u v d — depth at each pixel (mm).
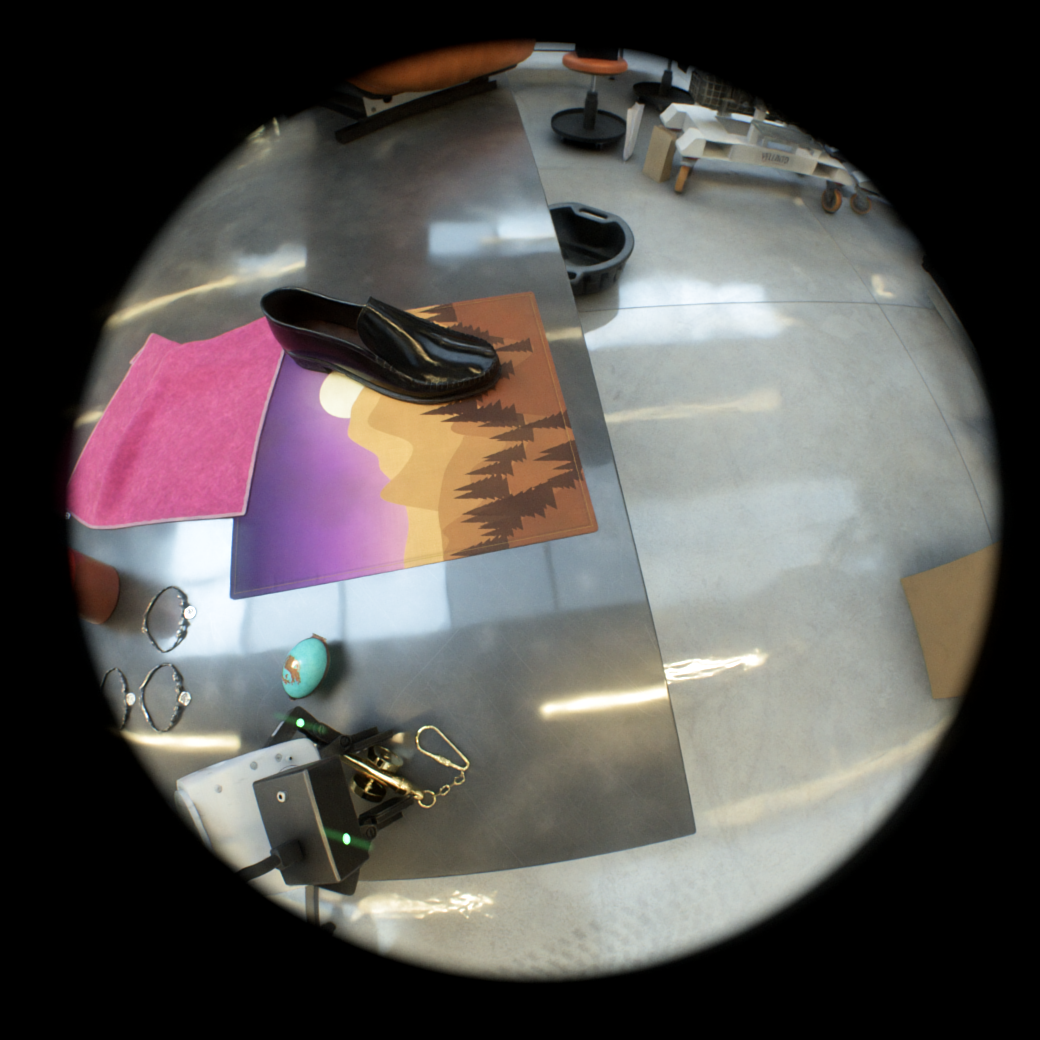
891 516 1279
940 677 1033
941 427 1423
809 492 1306
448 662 389
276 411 489
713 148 1767
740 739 1039
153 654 382
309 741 284
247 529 433
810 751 1022
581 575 421
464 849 330
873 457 1361
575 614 407
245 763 242
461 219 630
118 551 422
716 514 1274
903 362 1538
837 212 1941
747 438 1377
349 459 465
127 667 374
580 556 429
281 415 487
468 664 389
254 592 408
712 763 1018
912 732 1025
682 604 1172
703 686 1090
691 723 1056
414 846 330
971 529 1264
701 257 1719
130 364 527
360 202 653
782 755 1021
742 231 1806
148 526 434
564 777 354
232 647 389
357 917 861
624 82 2506
